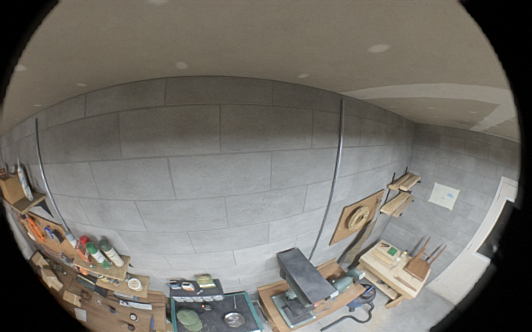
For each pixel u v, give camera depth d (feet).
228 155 1.808
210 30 0.619
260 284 2.828
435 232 2.437
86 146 1.093
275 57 1.074
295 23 0.557
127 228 1.488
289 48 0.889
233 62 1.181
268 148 1.960
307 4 0.372
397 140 3.368
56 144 0.785
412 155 4.361
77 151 1.026
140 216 1.558
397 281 1.977
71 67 0.329
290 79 1.706
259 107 1.799
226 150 1.786
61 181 0.885
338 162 2.389
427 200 3.369
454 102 0.713
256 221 2.177
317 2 0.342
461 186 1.778
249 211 2.091
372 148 2.825
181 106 1.498
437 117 1.893
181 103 1.489
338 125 2.293
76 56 0.273
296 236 2.601
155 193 1.587
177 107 1.485
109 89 1.089
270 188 2.120
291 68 1.319
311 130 2.125
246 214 2.087
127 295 1.173
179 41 0.680
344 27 0.498
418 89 0.985
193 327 1.051
